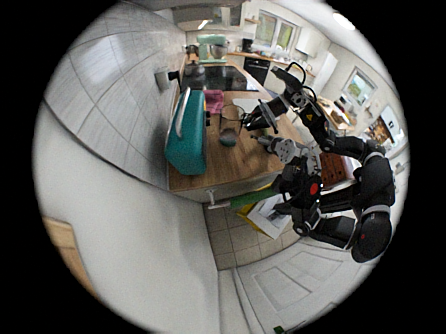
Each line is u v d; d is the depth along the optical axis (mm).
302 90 208
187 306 82
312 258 438
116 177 117
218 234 979
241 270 705
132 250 90
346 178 560
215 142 398
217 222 1040
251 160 371
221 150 384
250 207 987
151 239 153
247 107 476
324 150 274
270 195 392
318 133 244
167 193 318
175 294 96
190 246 362
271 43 1431
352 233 66
